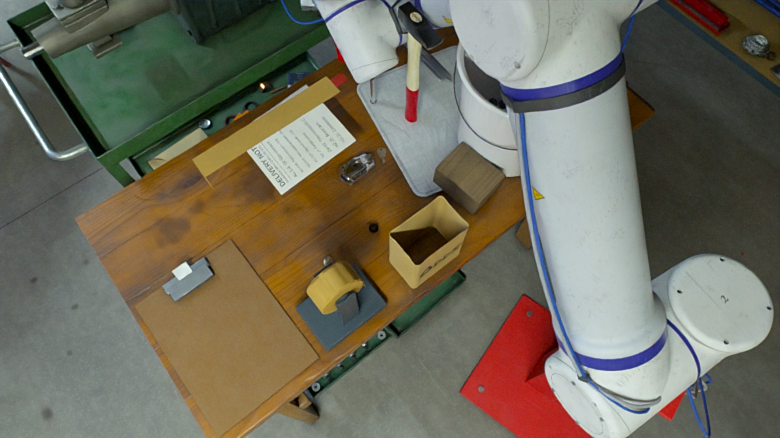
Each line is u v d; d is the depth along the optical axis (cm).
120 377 175.6
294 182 113.1
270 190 117.7
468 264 190.4
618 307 69.8
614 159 58.8
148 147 193.5
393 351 178.4
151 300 107.6
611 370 74.9
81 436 168.5
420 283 107.8
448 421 169.6
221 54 130.1
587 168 58.7
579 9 49.4
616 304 69.5
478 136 106.6
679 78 222.4
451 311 183.7
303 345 103.9
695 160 206.8
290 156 115.3
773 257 190.8
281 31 132.9
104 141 120.4
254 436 168.1
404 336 180.4
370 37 101.8
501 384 172.8
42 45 111.7
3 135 213.2
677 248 192.4
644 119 124.5
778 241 193.2
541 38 49.0
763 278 187.7
